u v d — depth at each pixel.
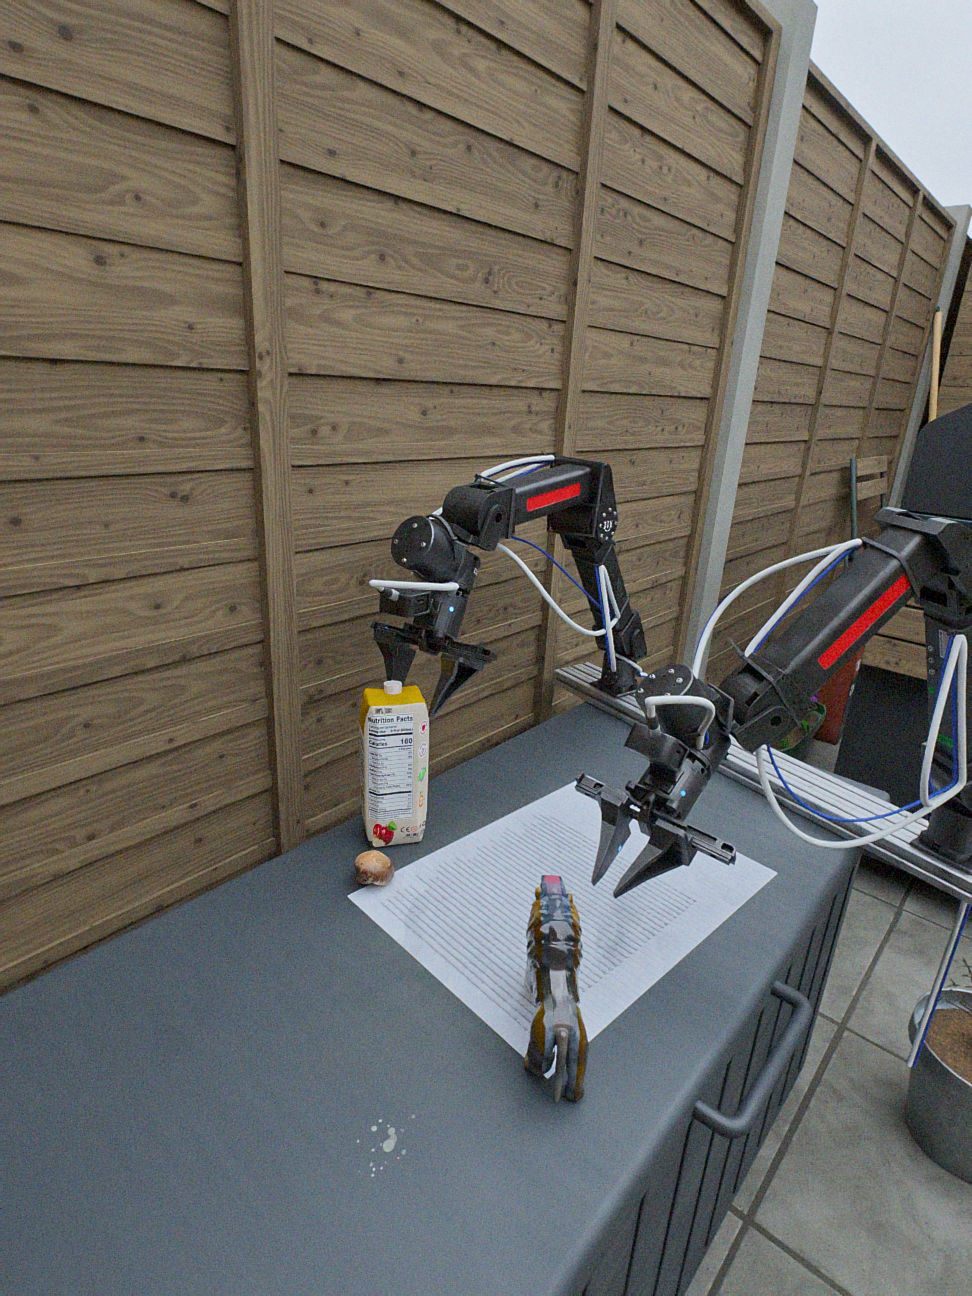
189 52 0.672
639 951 0.742
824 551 0.772
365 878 0.794
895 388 2.853
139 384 0.717
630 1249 0.630
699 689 0.704
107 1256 0.464
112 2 0.618
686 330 1.491
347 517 0.956
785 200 1.590
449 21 0.877
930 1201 1.070
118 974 0.678
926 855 0.878
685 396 1.572
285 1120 0.554
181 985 0.670
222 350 0.766
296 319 0.825
